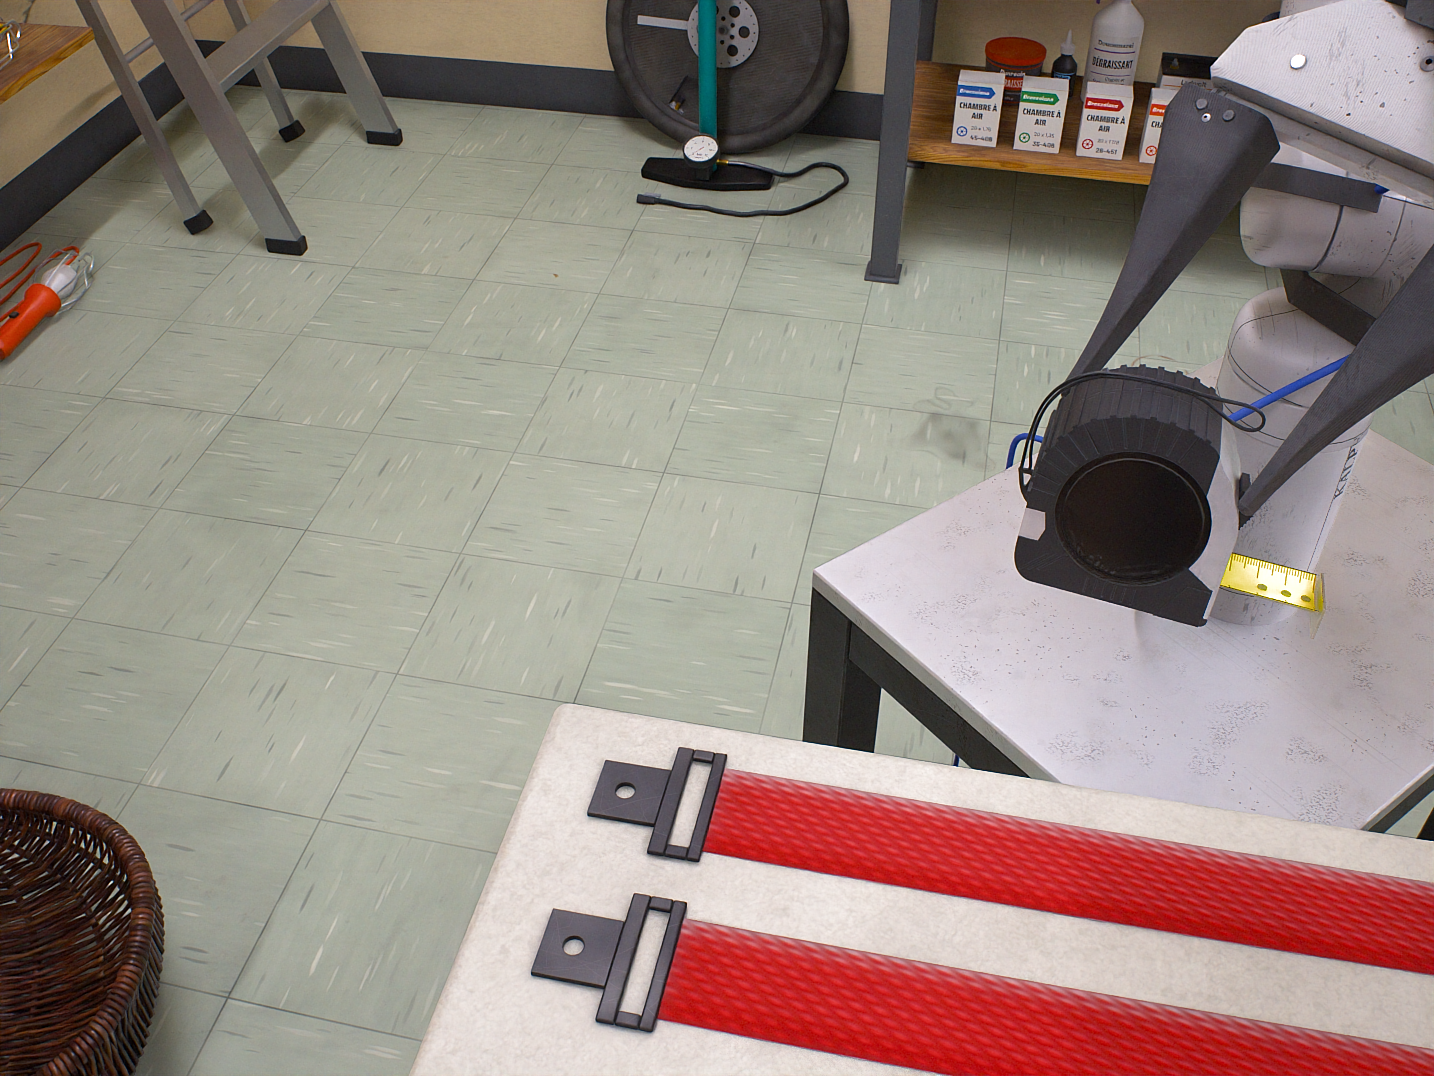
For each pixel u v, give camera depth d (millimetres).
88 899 1372
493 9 2815
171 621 1769
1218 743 805
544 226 2551
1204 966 568
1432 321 431
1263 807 769
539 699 1669
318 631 1756
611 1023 547
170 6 2208
